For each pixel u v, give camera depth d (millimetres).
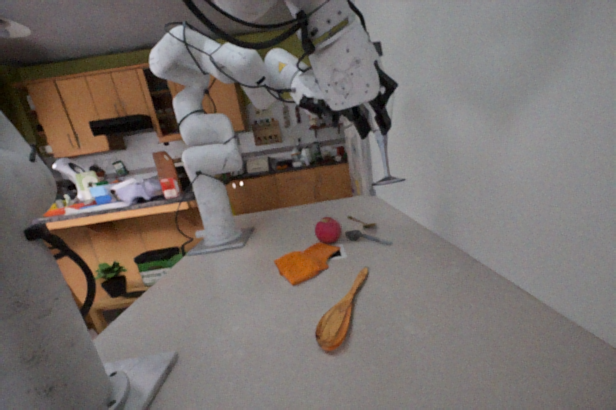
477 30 413
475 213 495
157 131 3152
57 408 251
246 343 383
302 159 3123
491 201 446
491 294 409
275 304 470
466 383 275
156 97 3291
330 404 274
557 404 242
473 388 268
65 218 1497
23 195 248
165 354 369
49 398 246
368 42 365
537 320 344
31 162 294
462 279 460
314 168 3125
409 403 263
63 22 2438
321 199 3204
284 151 3599
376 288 472
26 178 261
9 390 228
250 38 3251
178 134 3218
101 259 1848
